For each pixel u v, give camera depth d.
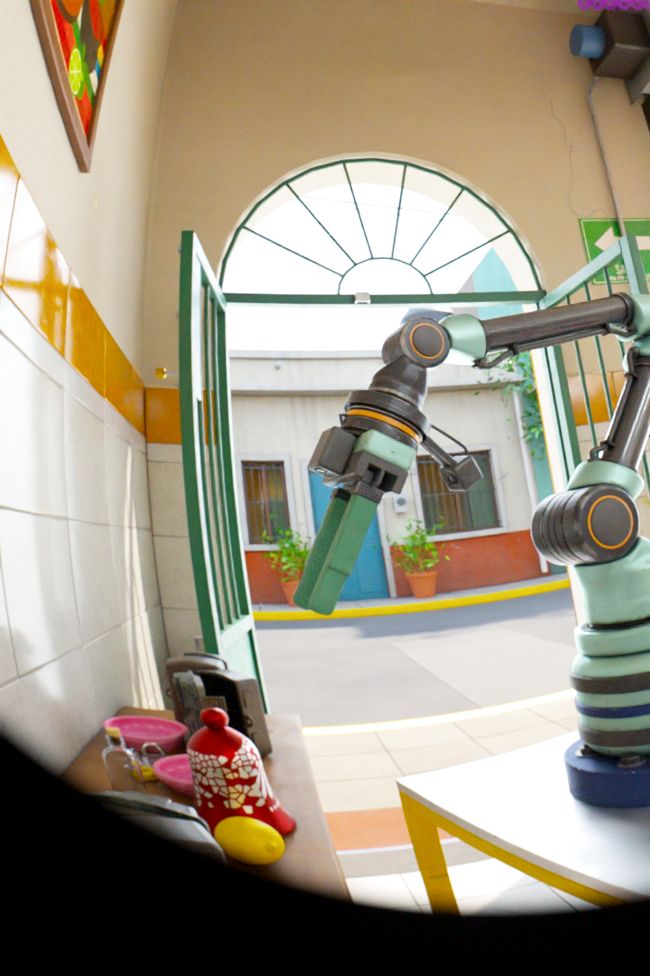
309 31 2.382
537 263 2.195
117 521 1.051
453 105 2.405
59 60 0.822
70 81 0.918
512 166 2.347
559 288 2.011
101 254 1.212
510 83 2.537
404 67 2.426
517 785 0.456
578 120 2.545
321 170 2.204
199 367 1.334
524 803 0.407
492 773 0.497
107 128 1.260
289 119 2.174
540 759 0.526
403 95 2.362
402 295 2.002
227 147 2.051
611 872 0.251
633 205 2.419
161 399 1.592
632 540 0.532
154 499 1.443
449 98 2.415
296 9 2.416
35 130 0.782
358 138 2.218
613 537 0.522
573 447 1.857
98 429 1.032
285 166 2.083
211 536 1.183
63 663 0.539
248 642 1.279
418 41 2.509
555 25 2.775
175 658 0.700
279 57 2.285
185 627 1.280
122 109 1.413
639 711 0.426
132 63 1.499
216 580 1.132
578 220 2.310
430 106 2.372
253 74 2.218
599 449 0.601
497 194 2.270
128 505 1.181
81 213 1.053
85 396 0.970
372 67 2.384
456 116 2.384
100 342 1.128
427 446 0.530
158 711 0.712
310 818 0.398
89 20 1.003
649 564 0.518
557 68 2.651
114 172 1.348
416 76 2.422
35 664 0.454
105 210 1.257
